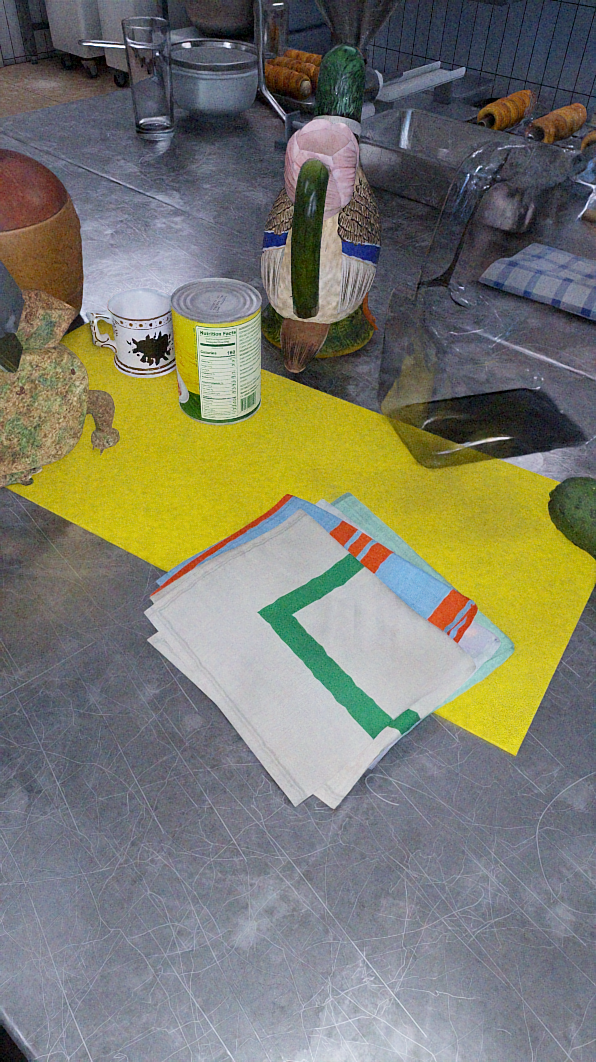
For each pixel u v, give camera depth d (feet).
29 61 15.194
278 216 2.317
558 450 2.219
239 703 1.544
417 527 1.950
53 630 1.680
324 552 1.777
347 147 2.120
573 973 1.231
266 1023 1.165
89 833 1.361
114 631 1.684
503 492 2.062
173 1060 1.128
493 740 1.515
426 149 3.859
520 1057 1.148
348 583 1.722
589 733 1.545
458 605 1.657
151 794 1.416
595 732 1.548
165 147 3.930
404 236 3.259
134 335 2.300
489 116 3.979
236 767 1.461
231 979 1.205
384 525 1.900
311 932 1.257
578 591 1.812
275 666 1.578
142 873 1.314
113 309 2.343
